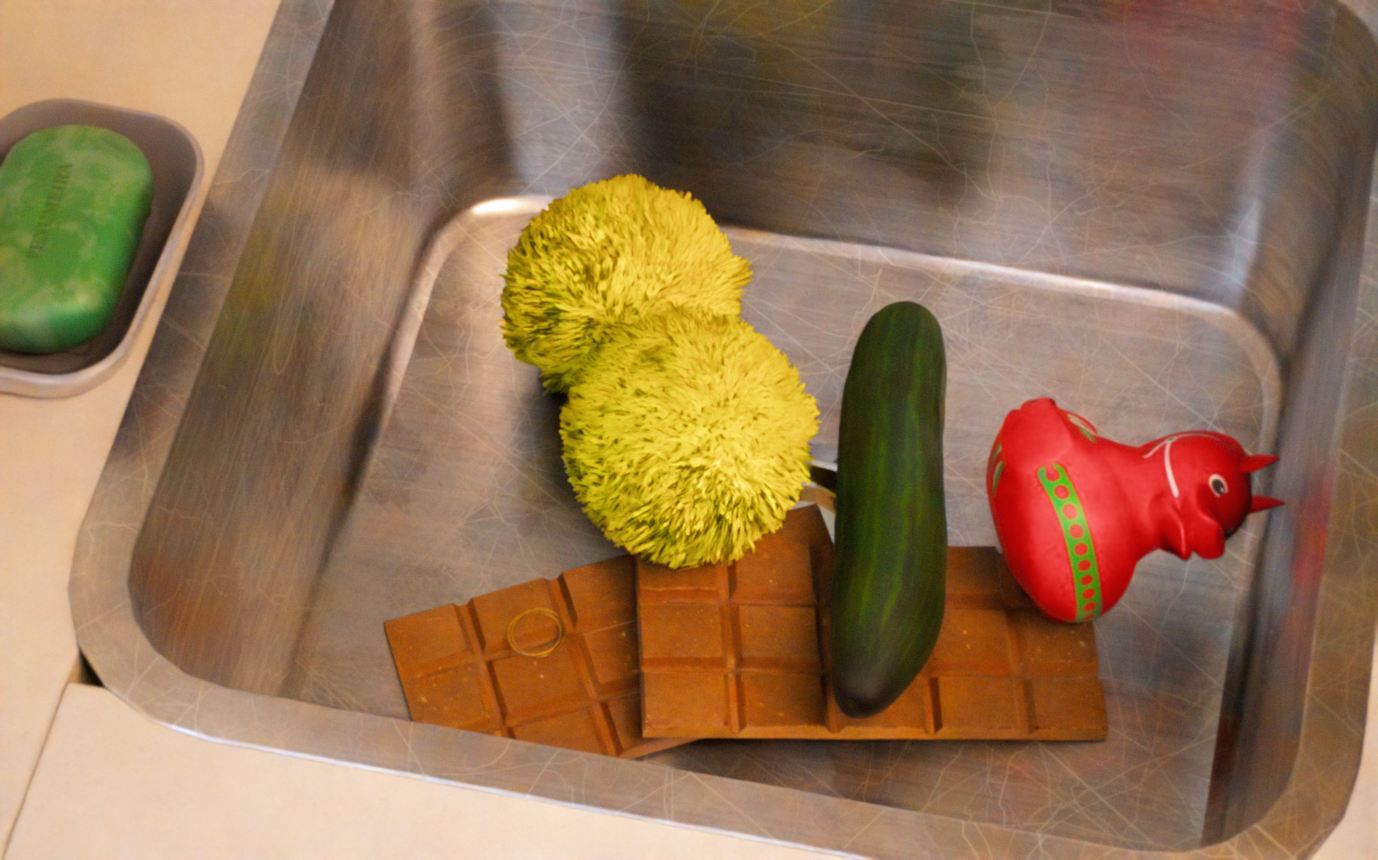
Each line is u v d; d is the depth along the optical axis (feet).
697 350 3.759
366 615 3.974
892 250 4.260
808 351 4.184
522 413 4.136
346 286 3.969
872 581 3.732
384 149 4.051
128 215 3.496
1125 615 3.958
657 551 3.825
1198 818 3.804
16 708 3.282
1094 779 3.835
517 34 4.117
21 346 3.458
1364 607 3.317
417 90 4.112
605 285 3.930
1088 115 4.021
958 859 3.166
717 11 4.021
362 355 4.065
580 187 4.040
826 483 4.067
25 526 3.403
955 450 4.096
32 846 3.195
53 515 3.410
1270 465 4.063
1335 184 3.904
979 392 4.144
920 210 4.204
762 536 3.980
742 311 4.220
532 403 4.145
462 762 3.233
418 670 3.896
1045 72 3.983
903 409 3.947
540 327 3.980
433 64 4.112
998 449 3.843
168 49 3.763
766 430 3.740
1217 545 3.744
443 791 3.223
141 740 3.259
